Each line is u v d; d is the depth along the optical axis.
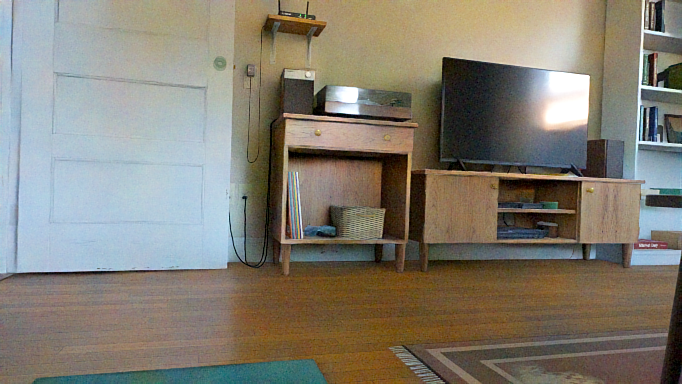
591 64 3.076
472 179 2.389
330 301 1.690
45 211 1.968
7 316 1.373
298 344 1.220
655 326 1.512
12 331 1.243
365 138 2.203
